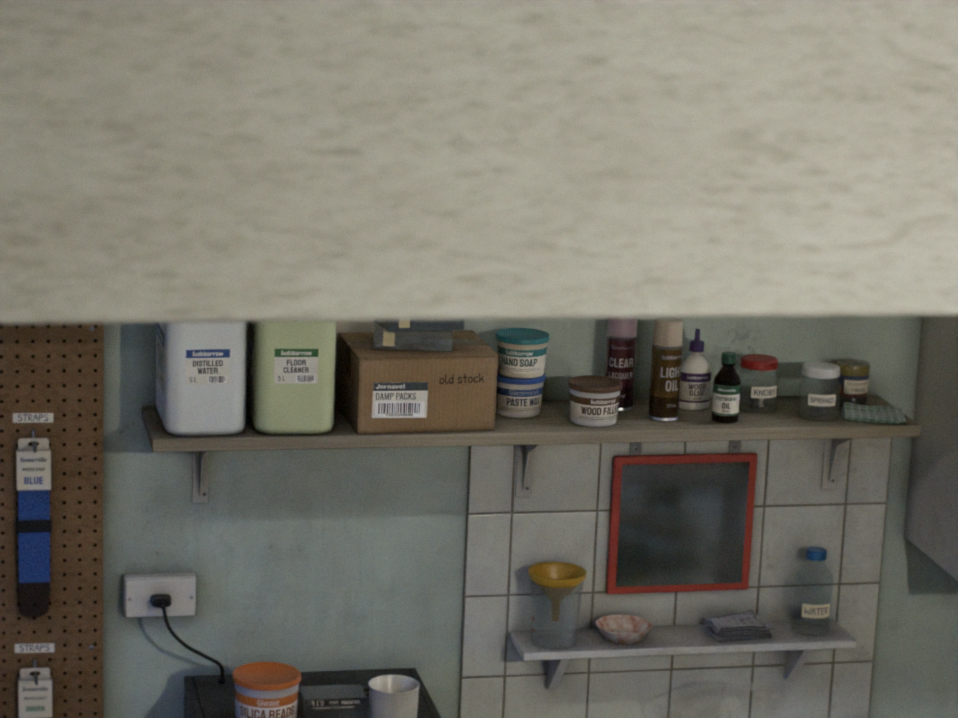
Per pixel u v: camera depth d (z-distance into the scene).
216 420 4.058
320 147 1.094
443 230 1.114
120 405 4.230
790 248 1.149
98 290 1.090
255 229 1.097
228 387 4.050
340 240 1.106
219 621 4.357
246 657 4.383
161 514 4.290
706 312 1.149
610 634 4.400
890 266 1.161
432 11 1.090
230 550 4.330
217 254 1.097
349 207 1.103
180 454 4.271
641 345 4.389
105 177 1.079
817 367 4.299
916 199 1.155
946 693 4.677
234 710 4.179
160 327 4.097
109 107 1.072
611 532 4.442
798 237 1.148
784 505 4.510
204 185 1.088
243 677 4.086
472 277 1.122
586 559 4.458
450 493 4.385
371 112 1.095
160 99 1.075
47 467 4.189
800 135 1.137
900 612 4.616
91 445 4.214
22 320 1.087
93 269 1.087
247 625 4.369
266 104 1.085
